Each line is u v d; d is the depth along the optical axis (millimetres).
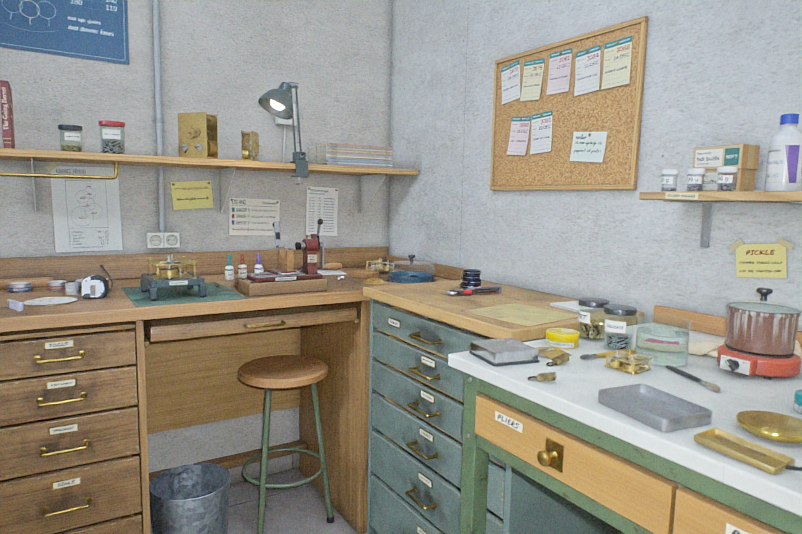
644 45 1478
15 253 1906
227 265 2086
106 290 1677
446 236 2272
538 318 1395
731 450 685
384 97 2571
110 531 1596
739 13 1284
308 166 2142
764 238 1261
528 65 1829
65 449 1513
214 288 1877
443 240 2291
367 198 2505
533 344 1223
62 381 1490
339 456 2149
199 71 2146
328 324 2180
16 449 1454
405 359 1695
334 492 2204
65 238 1974
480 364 1065
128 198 2068
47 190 1934
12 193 1884
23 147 1885
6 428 1442
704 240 1370
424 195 2391
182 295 1733
